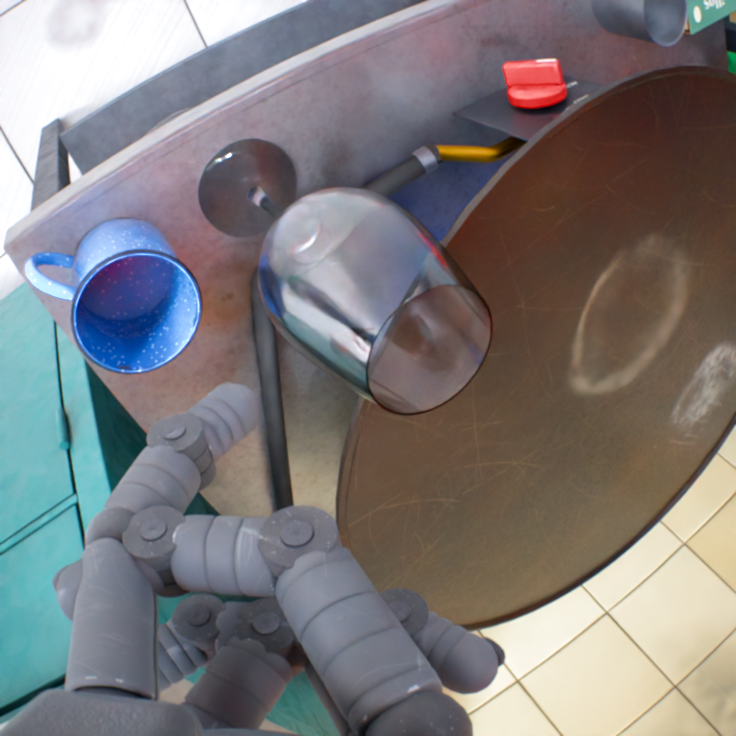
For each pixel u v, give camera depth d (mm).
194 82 732
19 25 683
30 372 582
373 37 381
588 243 373
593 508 579
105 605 111
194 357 448
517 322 377
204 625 149
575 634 742
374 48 386
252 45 740
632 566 780
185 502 150
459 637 143
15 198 822
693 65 331
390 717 91
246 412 172
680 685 635
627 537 681
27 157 800
